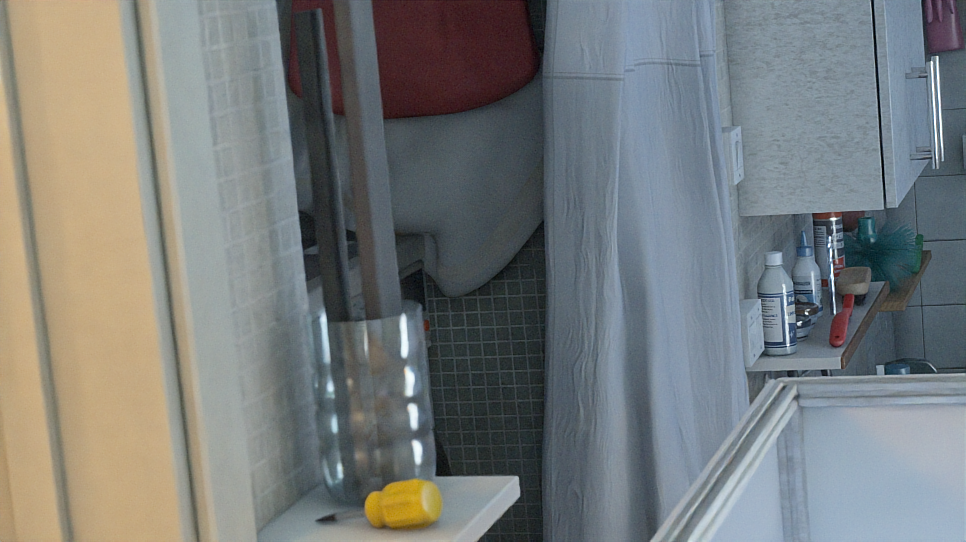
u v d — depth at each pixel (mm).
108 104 1340
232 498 1422
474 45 2961
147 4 1340
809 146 3232
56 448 1390
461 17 2962
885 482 1848
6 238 1364
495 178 3070
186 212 1372
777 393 1819
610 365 2664
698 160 2773
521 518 3168
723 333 2800
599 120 2620
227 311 1426
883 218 5012
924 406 1826
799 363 3244
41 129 1356
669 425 2675
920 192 5047
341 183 3078
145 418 1372
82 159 1352
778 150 3246
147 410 1371
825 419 1854
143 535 1388
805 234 3529
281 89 1572
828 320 3504
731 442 1665
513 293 3109
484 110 3073
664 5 2755
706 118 2753
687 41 2747
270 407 1529
